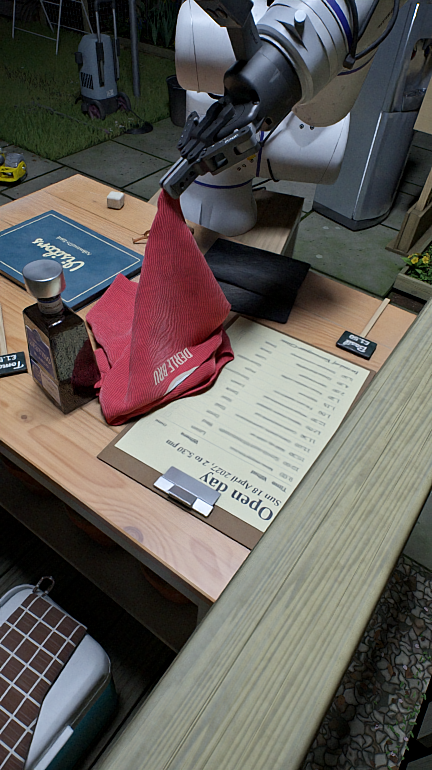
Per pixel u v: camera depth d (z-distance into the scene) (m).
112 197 0.950
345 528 0.320
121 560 1.031
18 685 0.740
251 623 0.276
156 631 0.940
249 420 0.608
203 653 0.264
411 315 0.784
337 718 1.010
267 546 0.308
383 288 2.104
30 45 4.321
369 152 2.170
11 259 0.801
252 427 0.600
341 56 0.506
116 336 0.664
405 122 2.095
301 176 1.051
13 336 0.693
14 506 1.102
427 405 0.401
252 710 0.247
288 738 0.240
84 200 0.984
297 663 0.263
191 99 0.984
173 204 0.544
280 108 0.513
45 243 0.840
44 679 0.750
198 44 0.605
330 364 0.687
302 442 0.589
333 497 0.335
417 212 2.181
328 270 2.175
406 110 2.052
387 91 1.992
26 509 1.099
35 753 0.710
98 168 2.759
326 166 1.017
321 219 2.500
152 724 0.240
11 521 1.266
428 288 2.022
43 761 0.731
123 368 0.613
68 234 0.865
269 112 0.507
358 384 0.663
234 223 1.128
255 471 0.556
